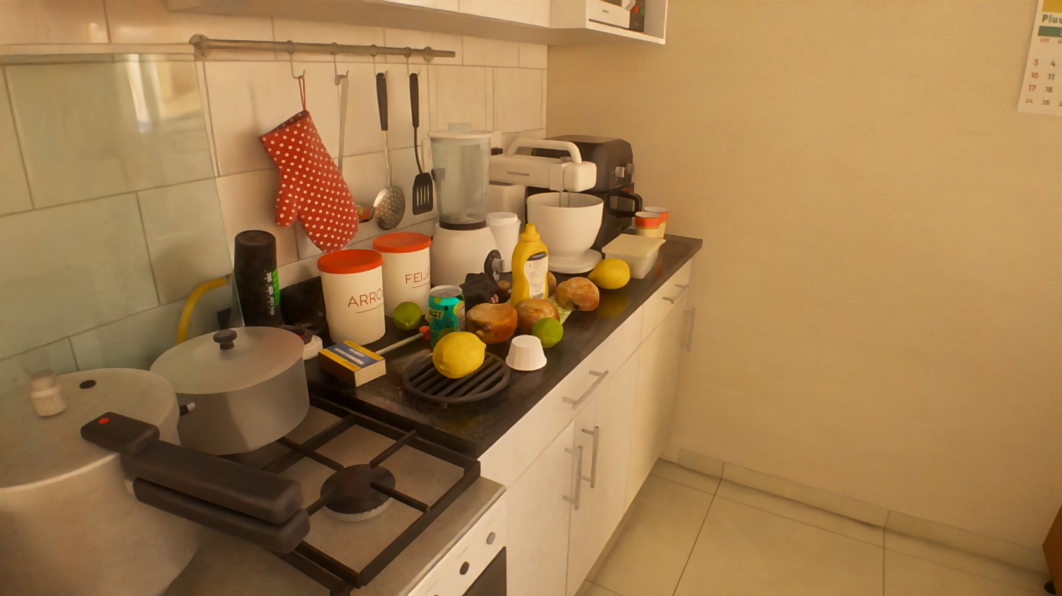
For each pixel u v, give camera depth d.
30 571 0.441
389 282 1.178
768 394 1.914
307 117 1.021
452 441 0.824
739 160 1.737
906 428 1.715
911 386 1.674
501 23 1.184
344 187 1.134
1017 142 1.363
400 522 0.693
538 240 1.206
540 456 1.085
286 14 0.985
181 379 0.716
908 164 1.510
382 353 1.032
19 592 0.449
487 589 0.772
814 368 1.810
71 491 0.433
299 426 0.880
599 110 1.912
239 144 1.030
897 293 1.621
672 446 2.165
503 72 1.735
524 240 1.199
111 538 0.471
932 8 1.371
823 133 1.597
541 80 1.946
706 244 1.869
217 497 0.427
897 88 1.469
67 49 0.670
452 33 1.459
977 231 1.470
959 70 1.383
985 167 1.418
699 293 1.931
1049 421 1.501
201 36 0.918
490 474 0.920
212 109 0.970
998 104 1.361
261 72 1.039
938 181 1.485
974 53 1.355
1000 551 1.656
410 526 0.645
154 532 0.509
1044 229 1.386
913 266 1.579
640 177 1.912
